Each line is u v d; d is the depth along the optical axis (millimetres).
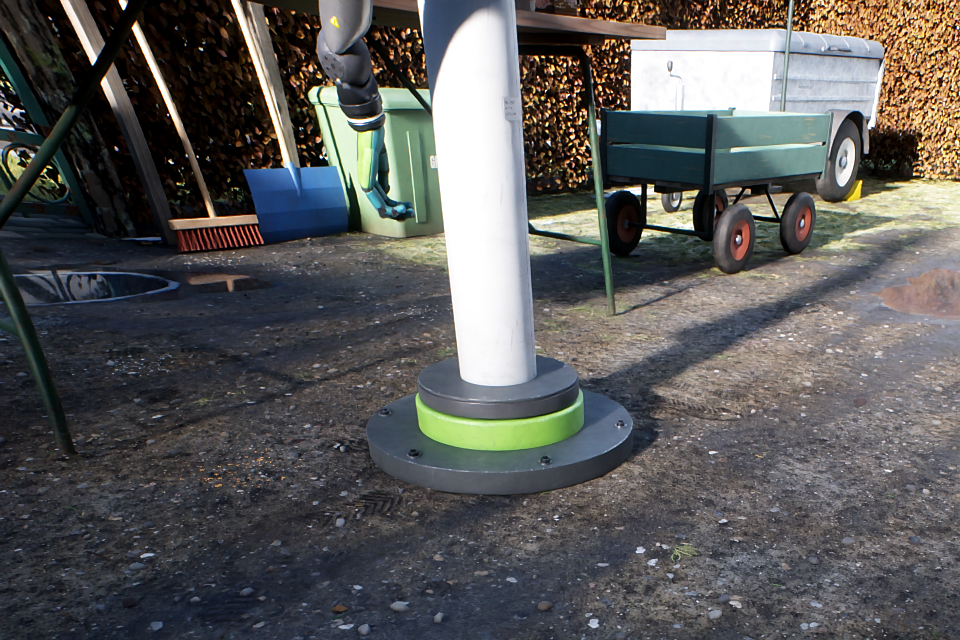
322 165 4283
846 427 1861
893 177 7015
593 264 3410
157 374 2034
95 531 1345
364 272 3140
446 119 1359
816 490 1566
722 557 1334
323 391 1965
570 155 5389
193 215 4135
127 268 3033
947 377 2200
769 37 4527
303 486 1514
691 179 3092
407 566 1279
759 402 1994
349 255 3416
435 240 3786
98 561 1265
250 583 1223
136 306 2584
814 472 1640
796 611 1201
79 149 3337
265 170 3496
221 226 3397
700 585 1256
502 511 1453
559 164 5328
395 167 3642
